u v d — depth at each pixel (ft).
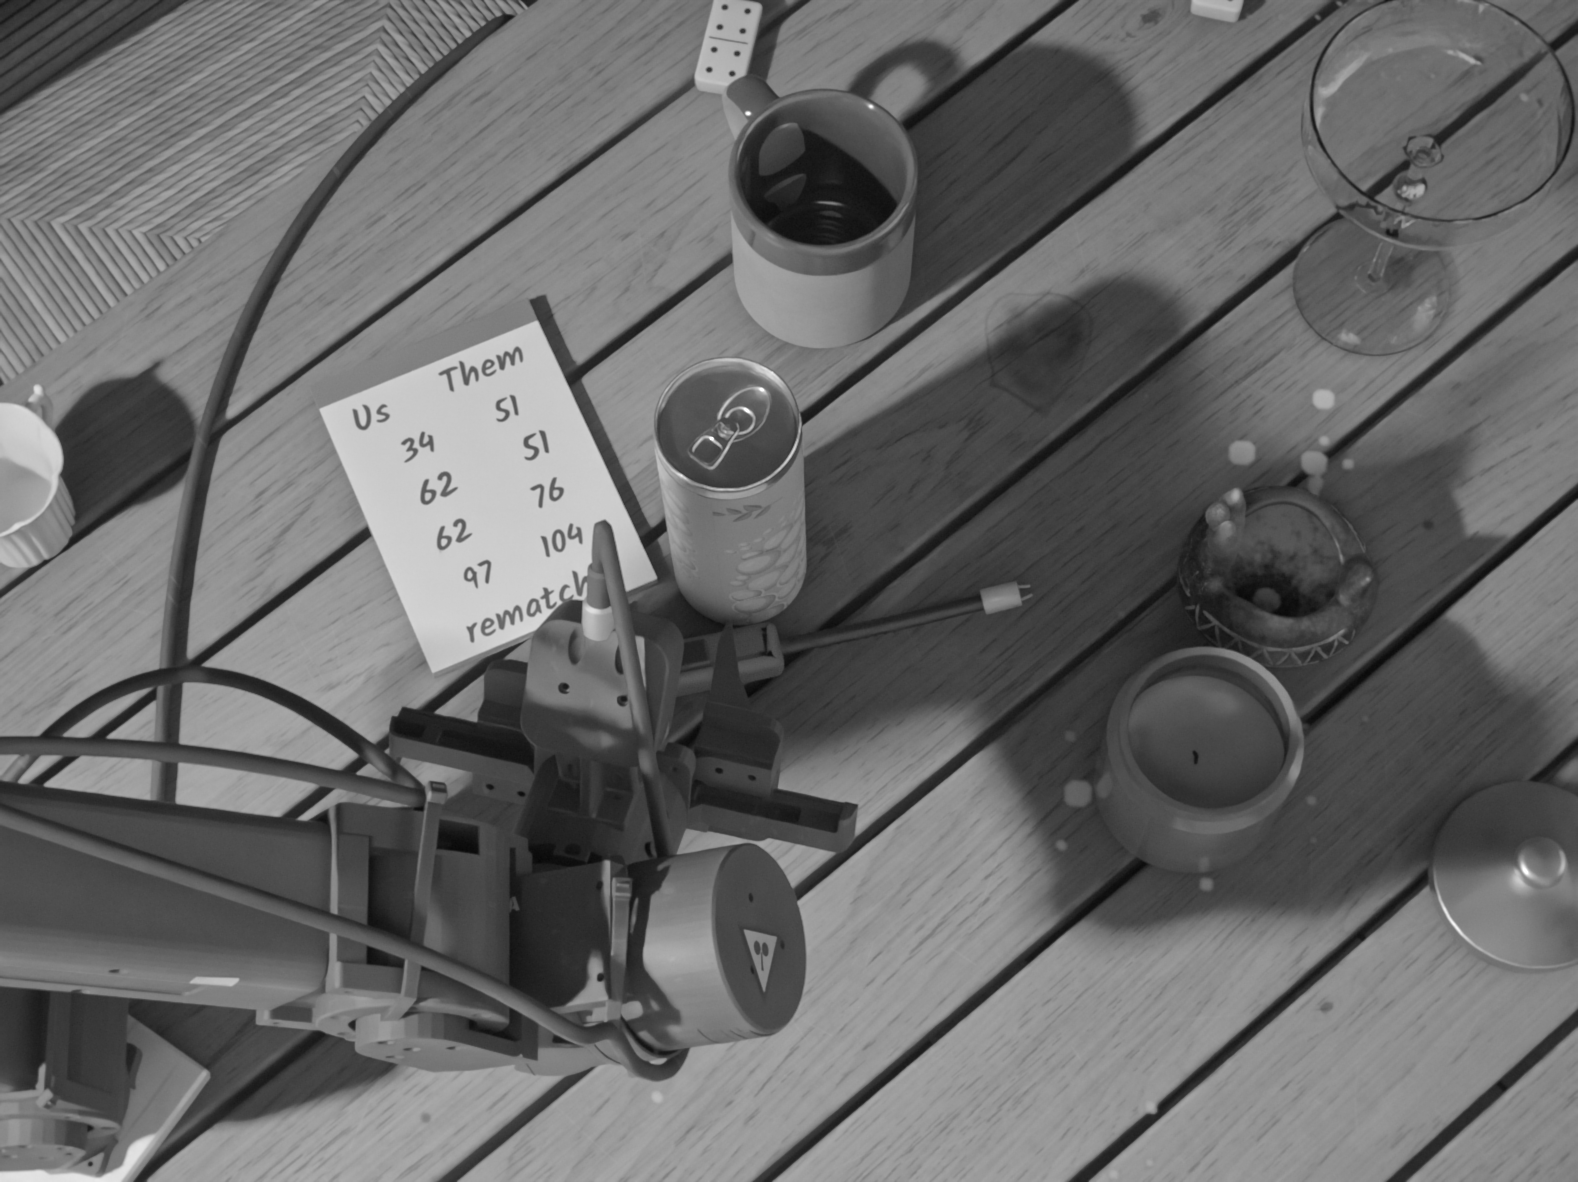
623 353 4.191
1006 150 4.295
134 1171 3.759
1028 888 3.900
